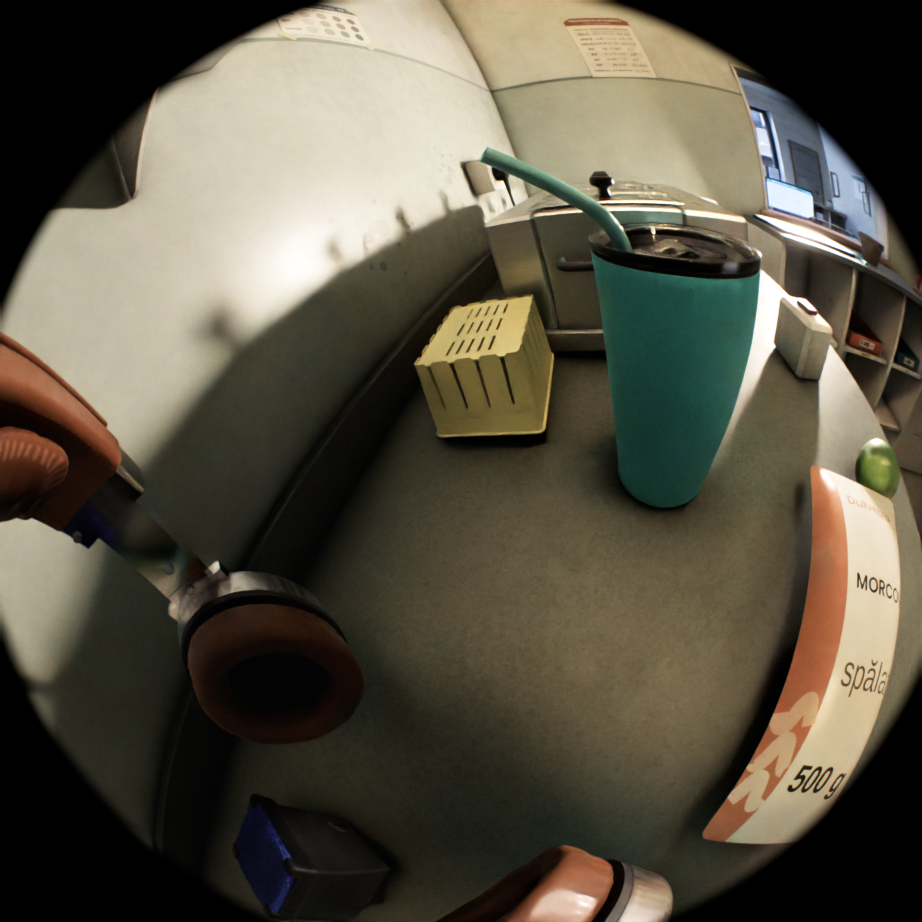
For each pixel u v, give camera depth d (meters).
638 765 0.119
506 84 0.509
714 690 0.130
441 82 0.345
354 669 0.127
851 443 0.170
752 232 0.565
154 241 0.117
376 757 0.161
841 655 0.068
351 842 0.100
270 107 0.133
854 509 0.111
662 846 0.071
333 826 0.111
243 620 0.093
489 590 0.224
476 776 0.142
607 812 0.104
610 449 0.269
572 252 0.264
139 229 0.100
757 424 0.230
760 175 0.421
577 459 0.273
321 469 0.292
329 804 0.136
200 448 0.195
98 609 0.108
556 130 0.626
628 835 0.087
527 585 0.218
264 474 0.252
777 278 0.514
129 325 0.124
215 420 0.205
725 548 0.182
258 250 0.204
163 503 0.168
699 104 0.324
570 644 0.183
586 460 0.270
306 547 0.279
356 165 0.267
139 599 0.142
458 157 0.460
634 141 0.564
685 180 0.601
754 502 0.192
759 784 0.058
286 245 0.228
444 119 0.392
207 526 0.203
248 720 0.094
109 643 0.109
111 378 0.120
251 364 0.228
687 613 0.168
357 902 0.055
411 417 0.382
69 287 0.065
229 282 0.190
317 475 0.288
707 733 0.114
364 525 0.297
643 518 0.221
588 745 0.138
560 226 0.246
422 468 0.322
